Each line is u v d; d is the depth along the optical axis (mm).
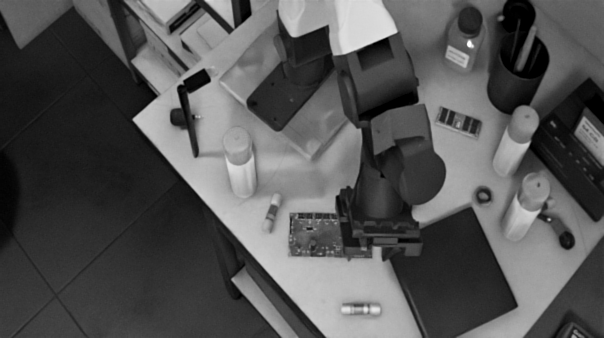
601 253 1060
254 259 1073
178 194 2107
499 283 1031
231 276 1824
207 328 1956
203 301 1985
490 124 1148
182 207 2091
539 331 1018
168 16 1740
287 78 1166
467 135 1139
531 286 1046
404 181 793
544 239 1073
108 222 2079
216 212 1102
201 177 1125
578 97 1084
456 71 1187
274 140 1146
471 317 1014
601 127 1002
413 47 1206
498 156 1087
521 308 1034
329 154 1134
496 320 1028
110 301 1989
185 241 2052
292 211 1100
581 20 1175
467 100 1166
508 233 1061
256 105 1143
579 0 1151
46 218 2088
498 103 1142
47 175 2140
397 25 1223
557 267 1056
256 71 1179
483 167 1120
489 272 1038
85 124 2203
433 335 1006
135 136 2182
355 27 797
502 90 1111
